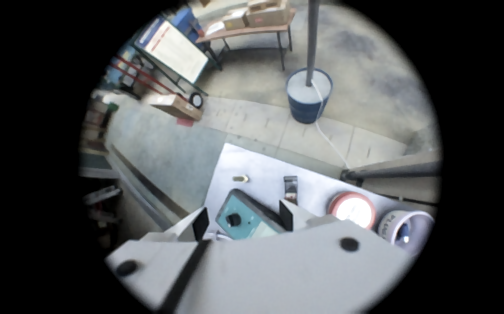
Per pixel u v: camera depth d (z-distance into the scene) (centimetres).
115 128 239.6
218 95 136.2
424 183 21.0
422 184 21.5
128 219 174.1
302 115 89.6
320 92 71.0
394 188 31.6
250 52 132.0
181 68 105.3
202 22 183.7
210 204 32.6
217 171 33.0
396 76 81.6
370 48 90.6
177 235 5.6
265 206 28.3
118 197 194.2
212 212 32.2
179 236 5.9
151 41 74.6
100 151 216.7
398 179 30.9
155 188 152.7
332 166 94.0
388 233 16.7
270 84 118.1
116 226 191.9
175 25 83.5
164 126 161.3
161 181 149.7
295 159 103.3
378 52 87.8
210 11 160.9
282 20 67.7
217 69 143.9
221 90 135.9
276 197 27.8
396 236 17.7
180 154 142.9
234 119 125.1
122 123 224.7
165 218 141.1
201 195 126.6
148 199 156.4
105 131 258.0
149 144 169.3
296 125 106.1
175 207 136.9
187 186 133.9
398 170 24.9
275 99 114.6
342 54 99.2
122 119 228.5
